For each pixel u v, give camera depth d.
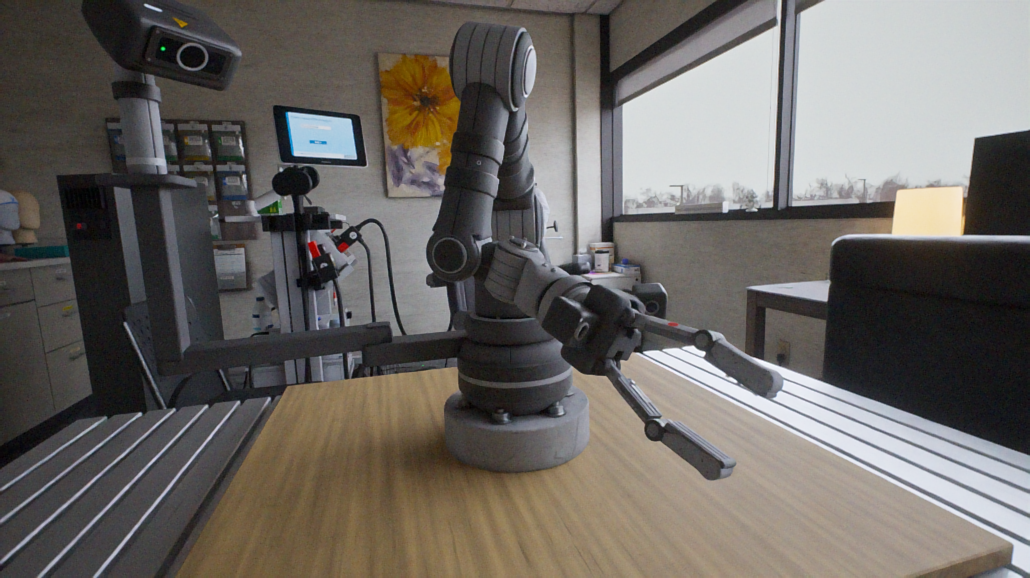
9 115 2.904
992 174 1.362
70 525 0.453
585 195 3.913
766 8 2.347
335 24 3.318
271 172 3.326
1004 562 0.360
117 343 1.729
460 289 2.647
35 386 2.377
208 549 0.385
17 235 2.836
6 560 0.412
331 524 0.412
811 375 2.193
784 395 0.716
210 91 3.169
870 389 0.935
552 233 3.940
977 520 0.423
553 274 0.333
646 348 3.598
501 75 0.344
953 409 0.793
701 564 0.350
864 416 0.634
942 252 0.796
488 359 0.499
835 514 0.402
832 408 0.663
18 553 0.425
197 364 0.461
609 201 3.962
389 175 3.501
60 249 2.667
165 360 0.448
